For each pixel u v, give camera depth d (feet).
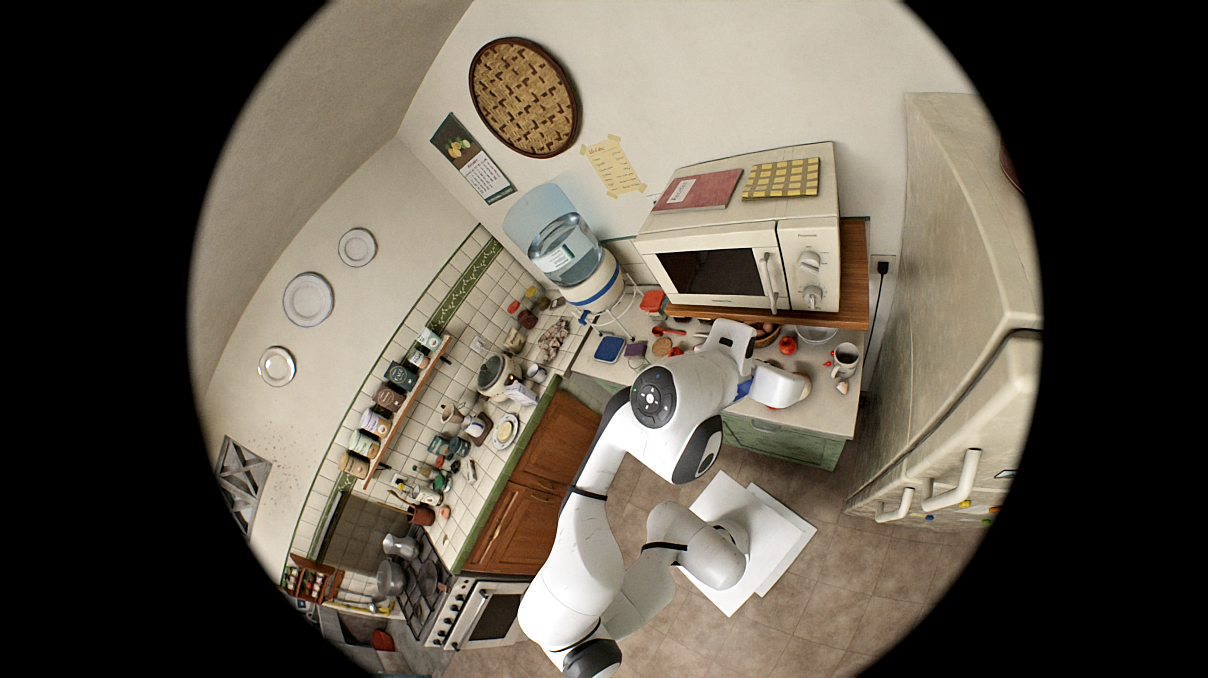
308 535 3.104
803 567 3.555
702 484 5.396
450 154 4.112
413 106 3.431
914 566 2.479
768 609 3.390
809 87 1.643
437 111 3.393
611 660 0.978
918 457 1.085
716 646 3.338
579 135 3.013
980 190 0.634
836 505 3.869
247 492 2.424
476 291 5.760
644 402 1.116
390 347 4.561
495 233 5.792
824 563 3.409
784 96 1.803
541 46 2.201
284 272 3.130
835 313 1.963
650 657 3.634
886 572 2.721
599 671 0.918
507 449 4.580
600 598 0.995
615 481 6.394
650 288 4.937
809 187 1.623
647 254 2.420
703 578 1.579
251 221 1.605
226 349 2.388
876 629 2.199
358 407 4.128
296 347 3.349
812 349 3.054
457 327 5.511
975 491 0.918
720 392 1.164
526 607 1.018
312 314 3.527
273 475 2.845
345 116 2.006
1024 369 0.362
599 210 3.956
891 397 2.132
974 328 0.675
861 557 3.122
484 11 1.960
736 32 1.556
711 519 2.779
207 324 1.534
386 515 4.348
